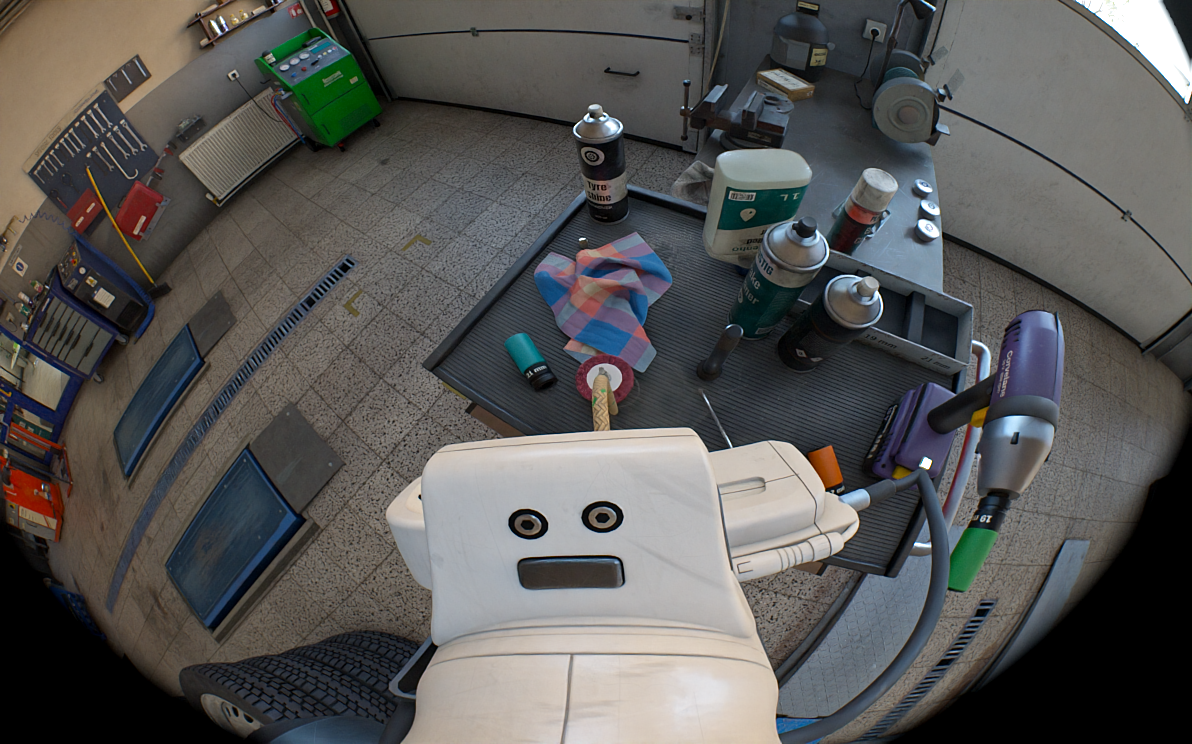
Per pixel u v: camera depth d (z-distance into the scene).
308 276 2.014
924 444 0.255
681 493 0.062
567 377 0.473
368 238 2.145
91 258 1.534
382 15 2.488
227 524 0.967
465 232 2.048
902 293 0.445
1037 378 0.136
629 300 0.527
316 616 0.717
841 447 0.344
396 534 0.114
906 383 0.372
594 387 0.261
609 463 0.067
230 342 1.752
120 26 1.174
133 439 1.236
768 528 0.100
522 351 0.470
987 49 0.739
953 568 0.086
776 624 0.626
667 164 2.187
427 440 1.314
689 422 0.410
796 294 0.353
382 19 2.532
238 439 1.326
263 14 2.272
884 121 0.810
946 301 0.395
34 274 1.066
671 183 2.073
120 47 1.282
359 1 2.448
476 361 0.505
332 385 1.517
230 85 2.381
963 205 1.302
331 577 0.879
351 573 0.904
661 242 0.597
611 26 1.744
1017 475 0.102
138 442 1.226
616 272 0.535
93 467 1.005
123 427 1.290
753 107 0.801
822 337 0.336
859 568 0.225
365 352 1.621
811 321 0.347
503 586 0.054
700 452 0.067
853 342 0.431
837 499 0.110
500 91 2.635
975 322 1.184
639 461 0.067
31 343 0.861
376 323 1.726
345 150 2.979
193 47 1.890
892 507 0.270
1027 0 0.443
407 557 0.111
